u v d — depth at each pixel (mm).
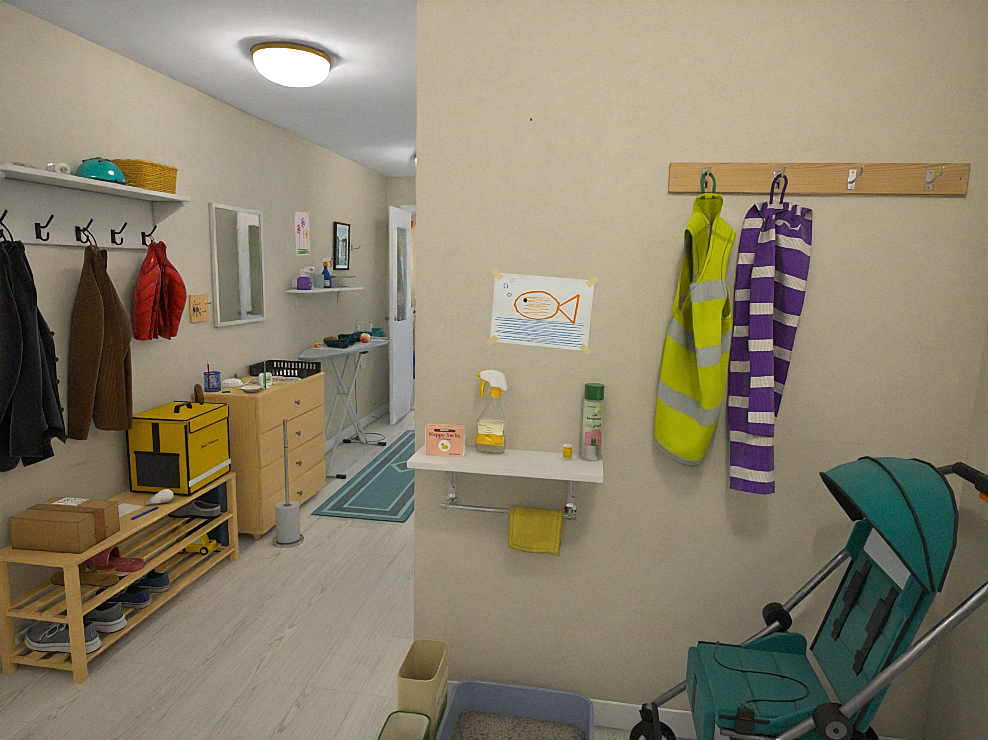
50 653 2324
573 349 1854
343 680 2218
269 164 3849
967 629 1688
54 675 2202
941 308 1683
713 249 1619
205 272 3273
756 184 1690
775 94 1665
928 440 1740
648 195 1755
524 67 1753
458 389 1930
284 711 2056
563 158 1775
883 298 1702
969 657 1673
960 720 1698
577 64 1731
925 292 1683
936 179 1586
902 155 1641
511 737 1895
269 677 2223
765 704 1509
